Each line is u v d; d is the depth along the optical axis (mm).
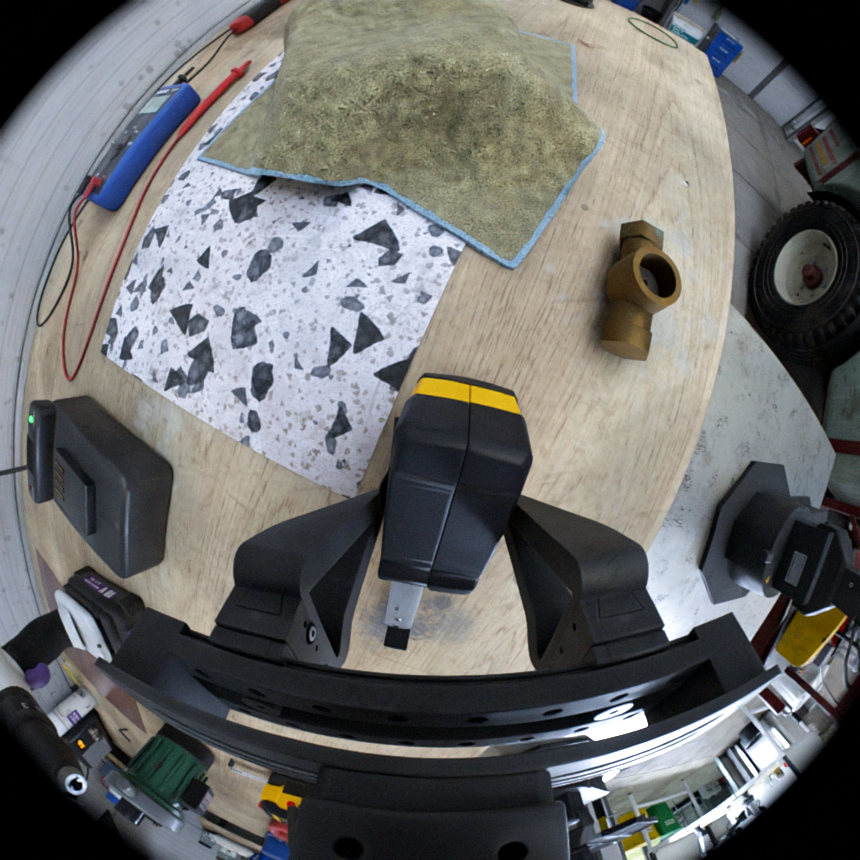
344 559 111
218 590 199
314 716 57
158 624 53
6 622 144
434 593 188
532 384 176
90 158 162
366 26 98
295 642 60
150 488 170
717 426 280
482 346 176
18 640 76
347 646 94
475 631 188
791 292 695
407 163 157
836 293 398
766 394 270
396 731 55
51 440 149
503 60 93
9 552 190
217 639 53
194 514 196
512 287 172
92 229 189
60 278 196
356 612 192
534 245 169
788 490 265
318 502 188
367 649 194
